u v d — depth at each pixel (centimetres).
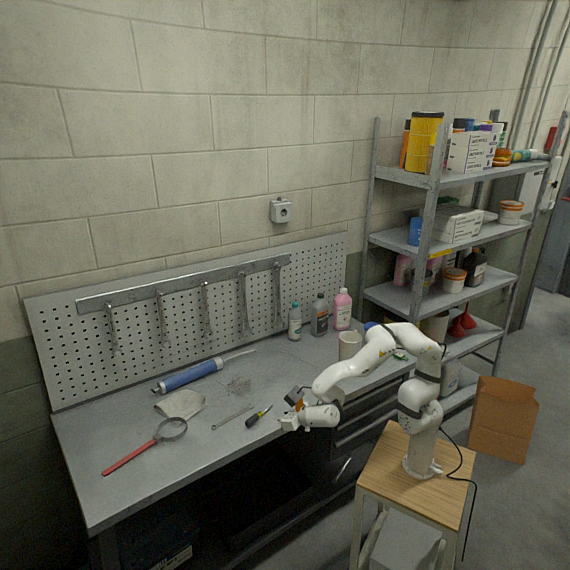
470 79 256.4
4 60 136.7
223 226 194.9
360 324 247.9
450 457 185.3
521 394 275.9
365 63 209.7
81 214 160.3
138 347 189.3
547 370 362.3
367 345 156.2
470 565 219.1
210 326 201.8
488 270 297.5
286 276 224.0
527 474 267.9
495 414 266.8
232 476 236.5
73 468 156.0
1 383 166.0
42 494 191.4
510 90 281.5
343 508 241.8
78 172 155.3
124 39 150.5
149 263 181.1
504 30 258.2
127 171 164.1
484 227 265.0
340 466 246.0
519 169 242.6
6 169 144.3
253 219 202.8
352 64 205.6
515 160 255.6
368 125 223.9
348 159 223.9
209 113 174.3
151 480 151.2
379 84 218.9
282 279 223.1
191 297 195.6
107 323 179.3
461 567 218.0
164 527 192.3
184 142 172.4
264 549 221.2
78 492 147.7
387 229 259.0
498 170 236.2
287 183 207.0
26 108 142.2
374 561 192.4
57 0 139.2
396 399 226.9
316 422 155.0
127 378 191.6
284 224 214.3
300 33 185.5
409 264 268.4
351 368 154.2
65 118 148.2
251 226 203.5
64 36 142.0
